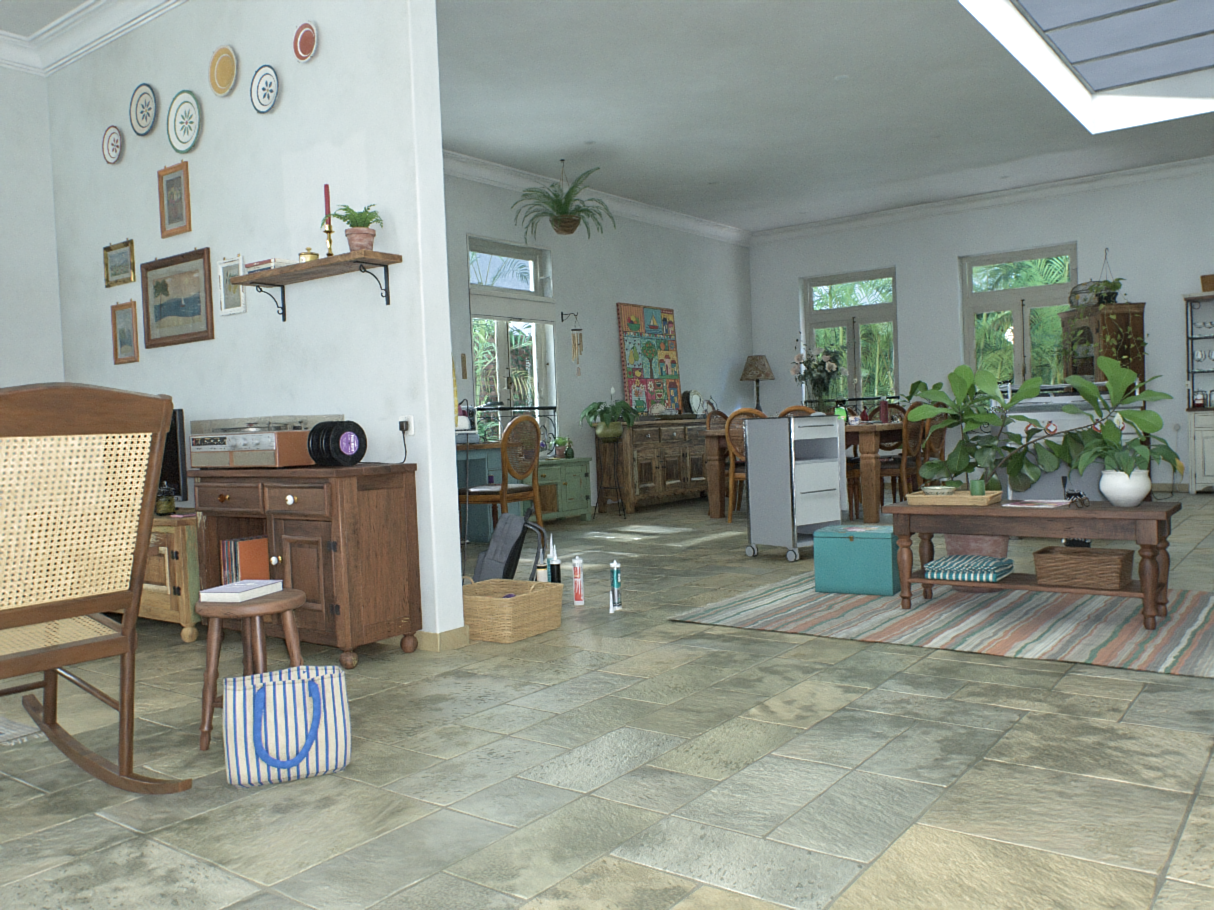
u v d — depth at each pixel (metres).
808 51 6.105
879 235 11.221
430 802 2.330
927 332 10.948
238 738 2.457
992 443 4.683
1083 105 7.964
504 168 8.500
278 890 1.905
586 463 8.948
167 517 4.348
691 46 5.946
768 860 1.950
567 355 9.373
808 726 2.781
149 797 2.432
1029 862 1.897
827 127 7.736
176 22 4.815
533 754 2.637
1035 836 2.011
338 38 4.091
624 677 3.397
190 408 4.914
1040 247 10.306
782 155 8.512
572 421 9.421
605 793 2.339
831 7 5.459
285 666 3.760
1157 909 1.702
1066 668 3.284
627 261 10.168
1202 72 7.737
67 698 3.414
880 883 1.837
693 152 8.303
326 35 4.136
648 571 5.782
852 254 11.427
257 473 3.873
